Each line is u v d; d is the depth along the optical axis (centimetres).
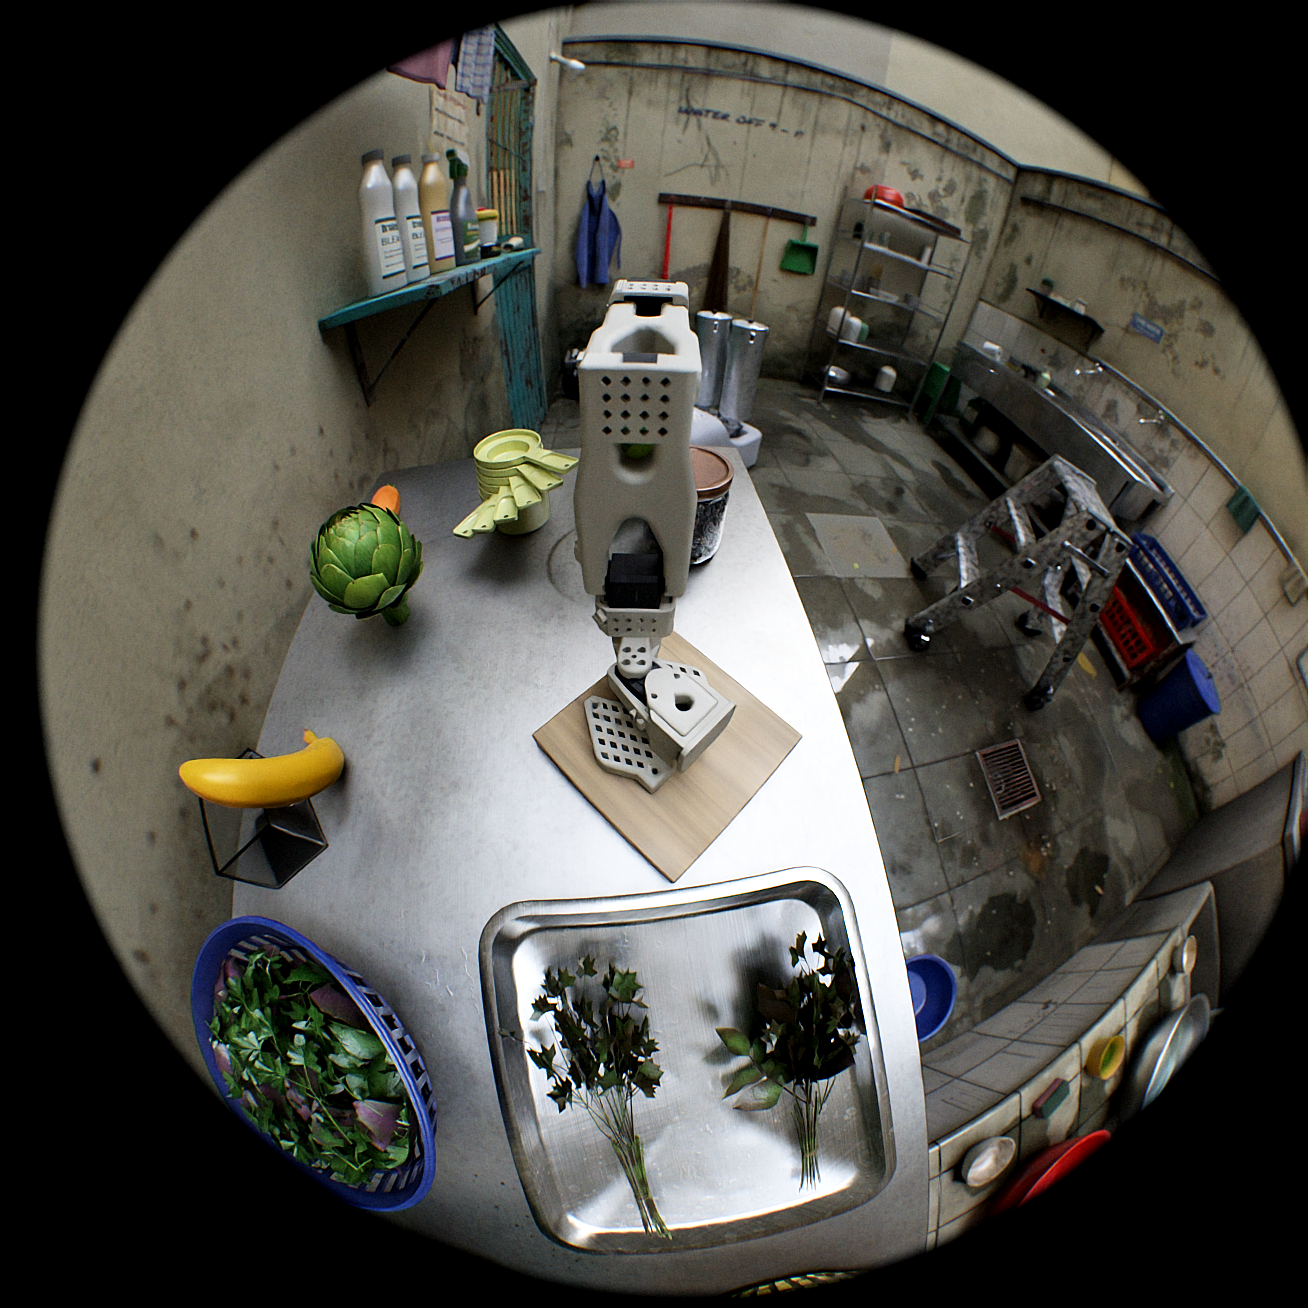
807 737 34.9
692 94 99.5
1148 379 106.7
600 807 28.4
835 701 37.2
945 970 72.3
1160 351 89.3
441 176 32.1
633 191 159.1
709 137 128.6
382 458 56.2
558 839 28.2
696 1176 13.3
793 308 239.1
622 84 89.0
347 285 33.5
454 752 31.0
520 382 158.7
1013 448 196.5
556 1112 16.0
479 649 36.9
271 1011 10.6
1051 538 87.8
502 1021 18.7
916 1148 13.2
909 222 169.1
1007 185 118.8
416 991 19.6
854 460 219.0
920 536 182.4
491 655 36.7
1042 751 118.8
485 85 21.0
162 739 15.9
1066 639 105.4
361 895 22.8
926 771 113.0
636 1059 17.1
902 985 22.8
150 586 15.1
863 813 31.2
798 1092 17.9
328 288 29.8
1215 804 88.0
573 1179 12.2
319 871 22.9
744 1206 11.2
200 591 21.7
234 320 16.7
